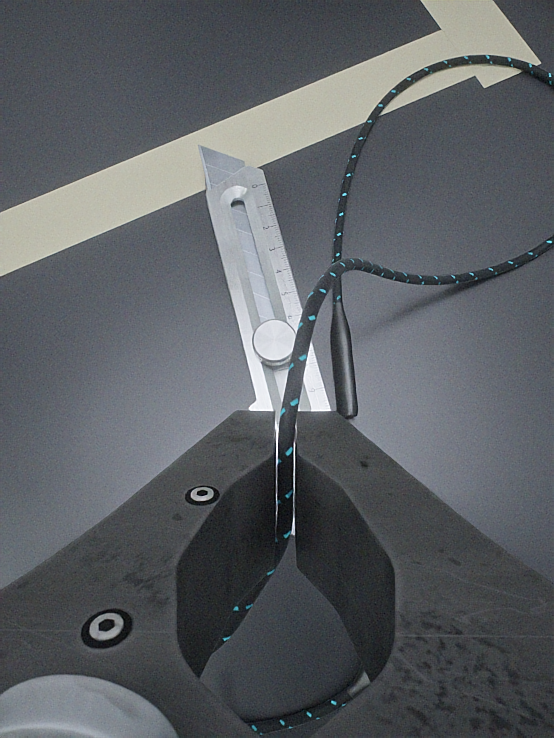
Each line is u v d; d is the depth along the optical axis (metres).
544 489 0.194
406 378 0.208
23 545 0.198
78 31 0.263
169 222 0.232
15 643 0.057
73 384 0.214
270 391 0.197
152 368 0.214
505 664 0.054
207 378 0.212
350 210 0.229
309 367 0.199
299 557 0.103
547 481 0.195
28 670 0.054
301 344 0.113
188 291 0.223
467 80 0.244
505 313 0.213
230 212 0.220
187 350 0.216
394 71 0.247
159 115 0.247
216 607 0.086
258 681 0.182
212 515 0.081
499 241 0.222
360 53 0.251
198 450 0.099
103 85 0.253
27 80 0.256
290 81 0.249
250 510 0.094
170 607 0.062
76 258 0.229
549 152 0.232
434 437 0.201
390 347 0.212
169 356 0.215
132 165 0.240
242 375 0.212
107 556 0.070
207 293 0.222
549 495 0.194
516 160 0.232
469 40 0.250
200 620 0.080
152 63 0.255
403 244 0.224
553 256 0.219
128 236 0.231
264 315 0.212
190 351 0.215
